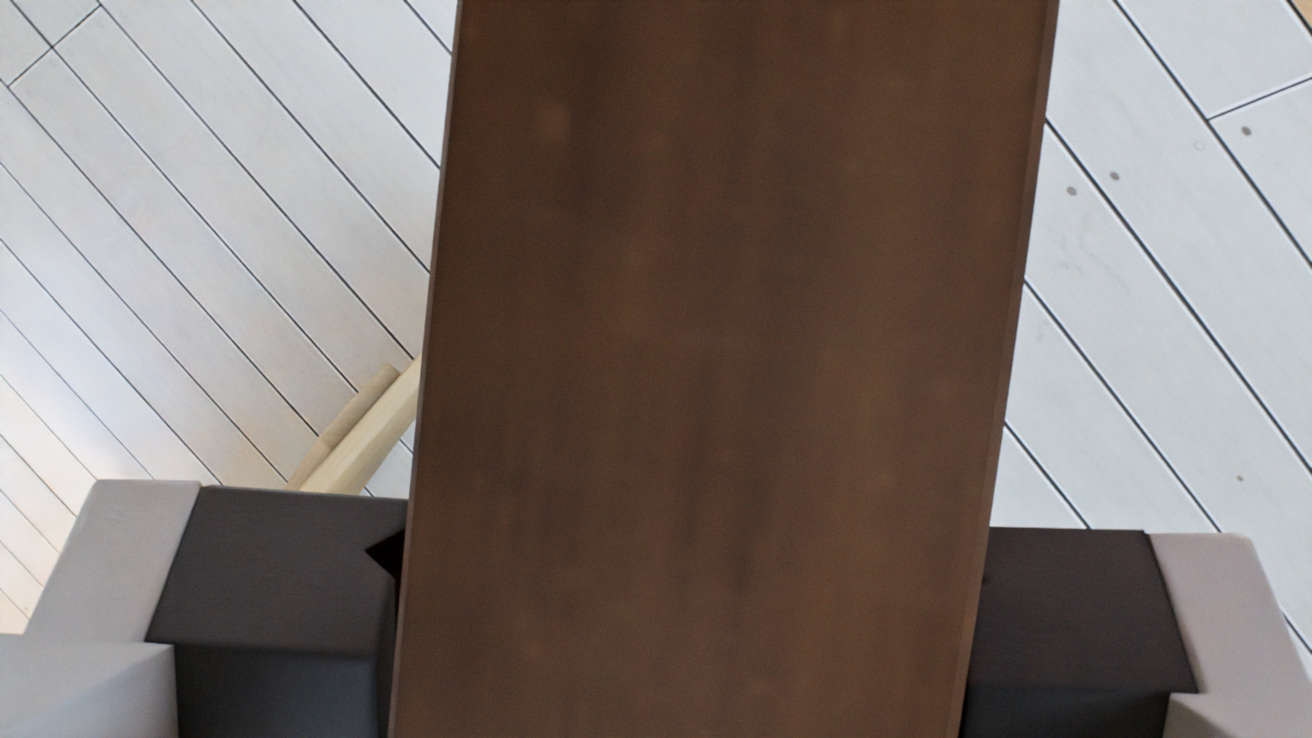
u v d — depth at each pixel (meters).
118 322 3.070
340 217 2.655
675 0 0.083
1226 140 1.927
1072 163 2.035
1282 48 1.835
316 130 2.573
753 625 0.087
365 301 2.737
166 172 2.781
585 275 0.085
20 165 2.947
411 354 2.758
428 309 0.087
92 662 0.097
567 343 0.086
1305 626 2.257
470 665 0.088
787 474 0.085
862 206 0.083
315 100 2.539
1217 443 2.162
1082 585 0.108
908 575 0.085
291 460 3.062
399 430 2.670
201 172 2.742
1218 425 2.146
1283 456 2.126
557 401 0.086
